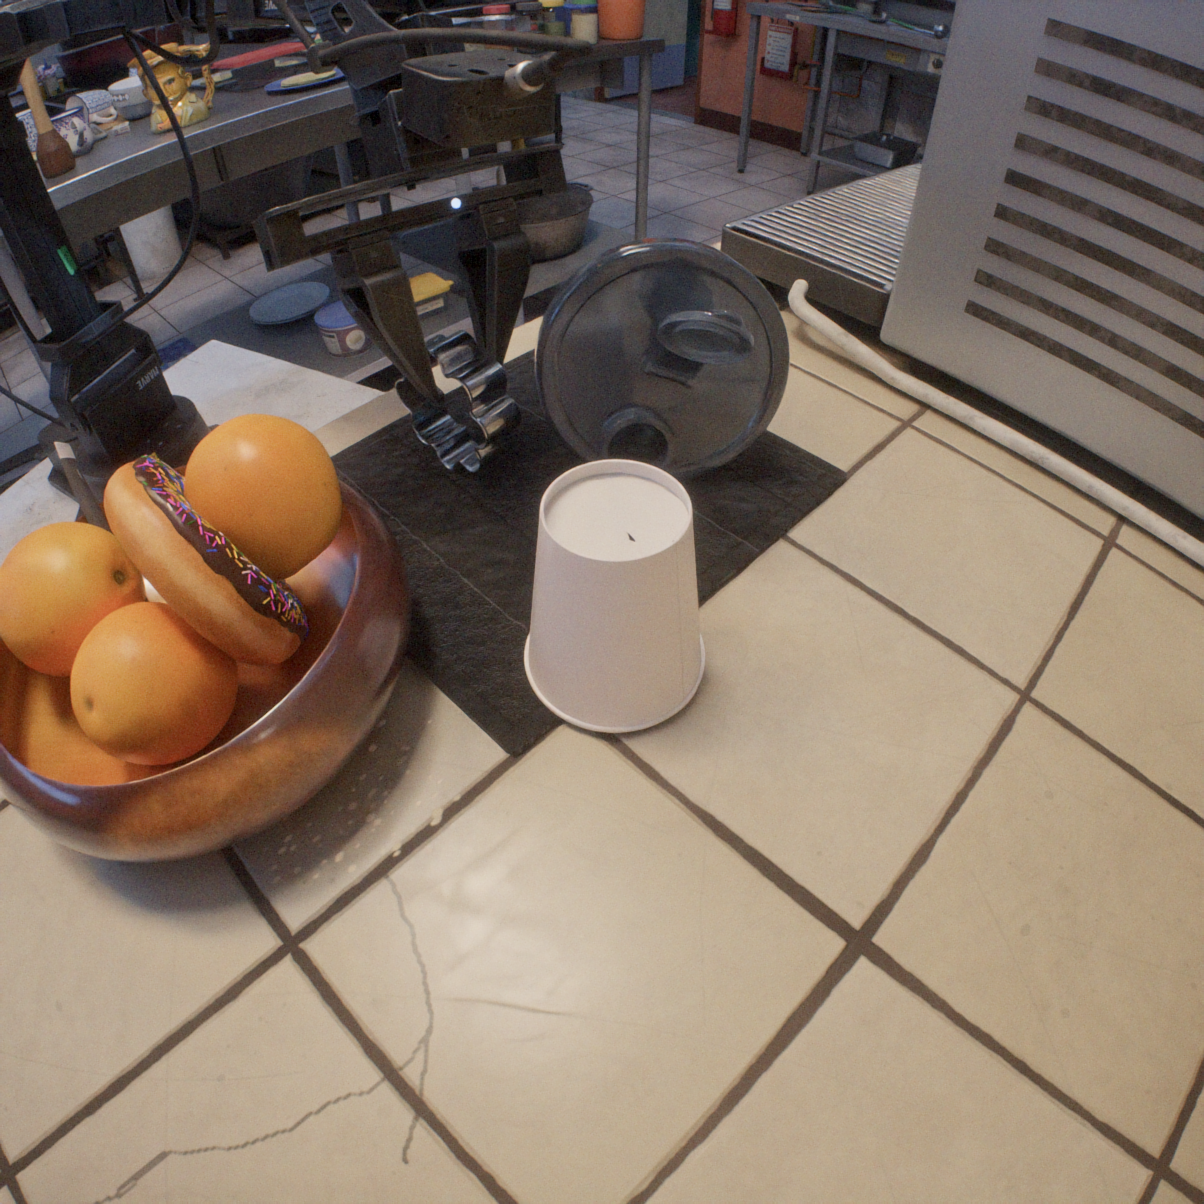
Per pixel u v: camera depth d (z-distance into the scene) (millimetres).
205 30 272
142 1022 217
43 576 233
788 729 307
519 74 201
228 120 1089
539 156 317
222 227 2713
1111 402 379
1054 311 373
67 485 634
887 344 475
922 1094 213
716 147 3713
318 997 231
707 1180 197
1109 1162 190
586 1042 226
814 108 3466
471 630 332
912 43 2378
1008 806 283
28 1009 213
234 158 1299
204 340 1845
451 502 386
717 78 3760
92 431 506
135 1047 211
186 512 228
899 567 368
